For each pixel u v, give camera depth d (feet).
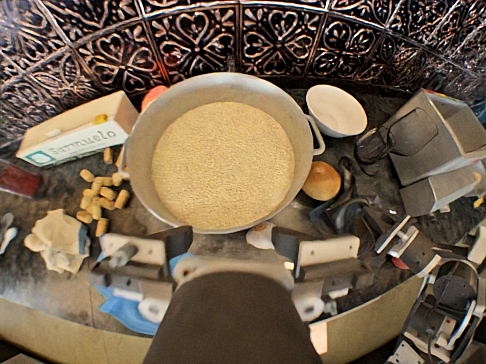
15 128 1.066
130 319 0.786
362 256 0.992
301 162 0.864
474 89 1.287
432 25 0.708
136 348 2.507
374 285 0.899
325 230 1.066
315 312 0.196
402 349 0.416
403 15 0.717
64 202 1.084
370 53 1.147
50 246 0.734
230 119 1.130
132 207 1.107
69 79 0.937
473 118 0.828
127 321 0.773
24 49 0.526
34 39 0.517
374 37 0.976
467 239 0.317
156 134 1.008
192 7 0.782
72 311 0.735
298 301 0.194
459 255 0.331
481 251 0.252
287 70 1.398
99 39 0.766
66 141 0.989
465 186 0.848
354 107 1.282
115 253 0.220
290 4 0.808
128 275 0.234
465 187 0.849
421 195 0.945
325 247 0.284
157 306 0.181
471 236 0.308
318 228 1.071
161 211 0.699
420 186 0.953
